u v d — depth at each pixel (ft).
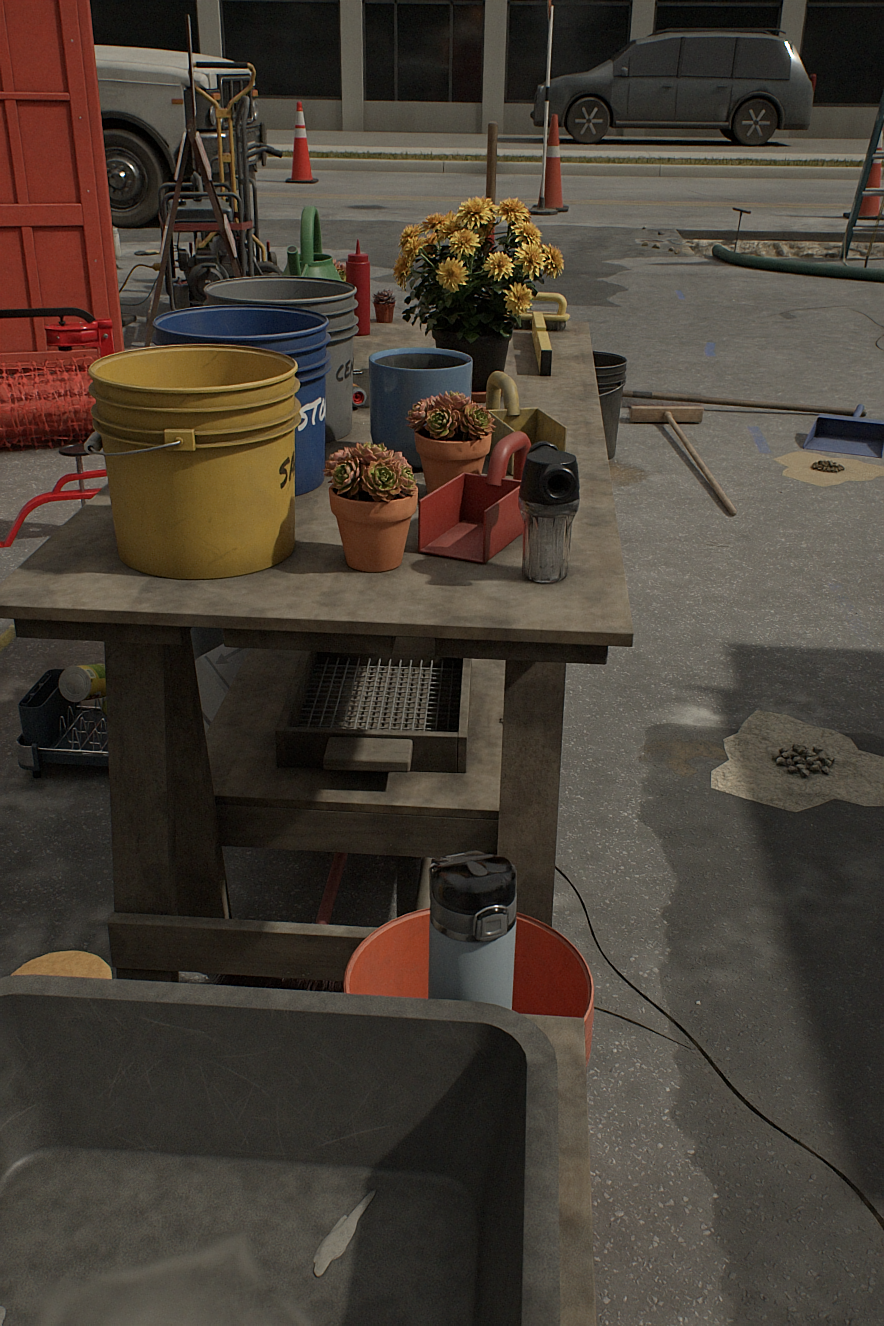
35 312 11.981
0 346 17.929
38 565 5.098
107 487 6.045
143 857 5.772
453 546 5.323
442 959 3.735
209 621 4.688
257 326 6.254
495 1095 3.573
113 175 36.121
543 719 5.466
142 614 4.697
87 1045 3.689
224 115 25.091
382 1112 3.665
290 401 4.968
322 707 7.561
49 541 5.354
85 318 12.138
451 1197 3.633
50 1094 3.732
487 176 15.795
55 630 4.866
